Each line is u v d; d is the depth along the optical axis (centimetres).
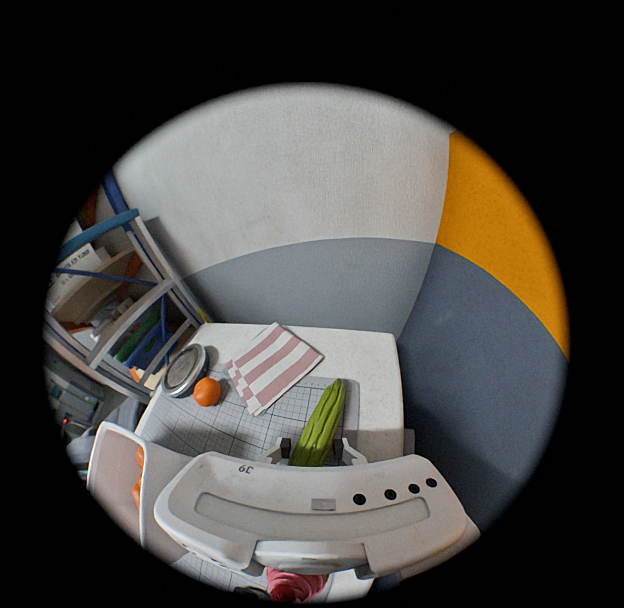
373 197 15.0
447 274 15.1
